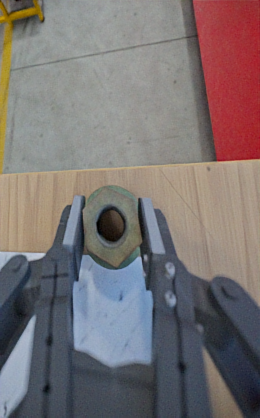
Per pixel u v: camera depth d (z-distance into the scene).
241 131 0.633
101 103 1.132
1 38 1.408
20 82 1.293
